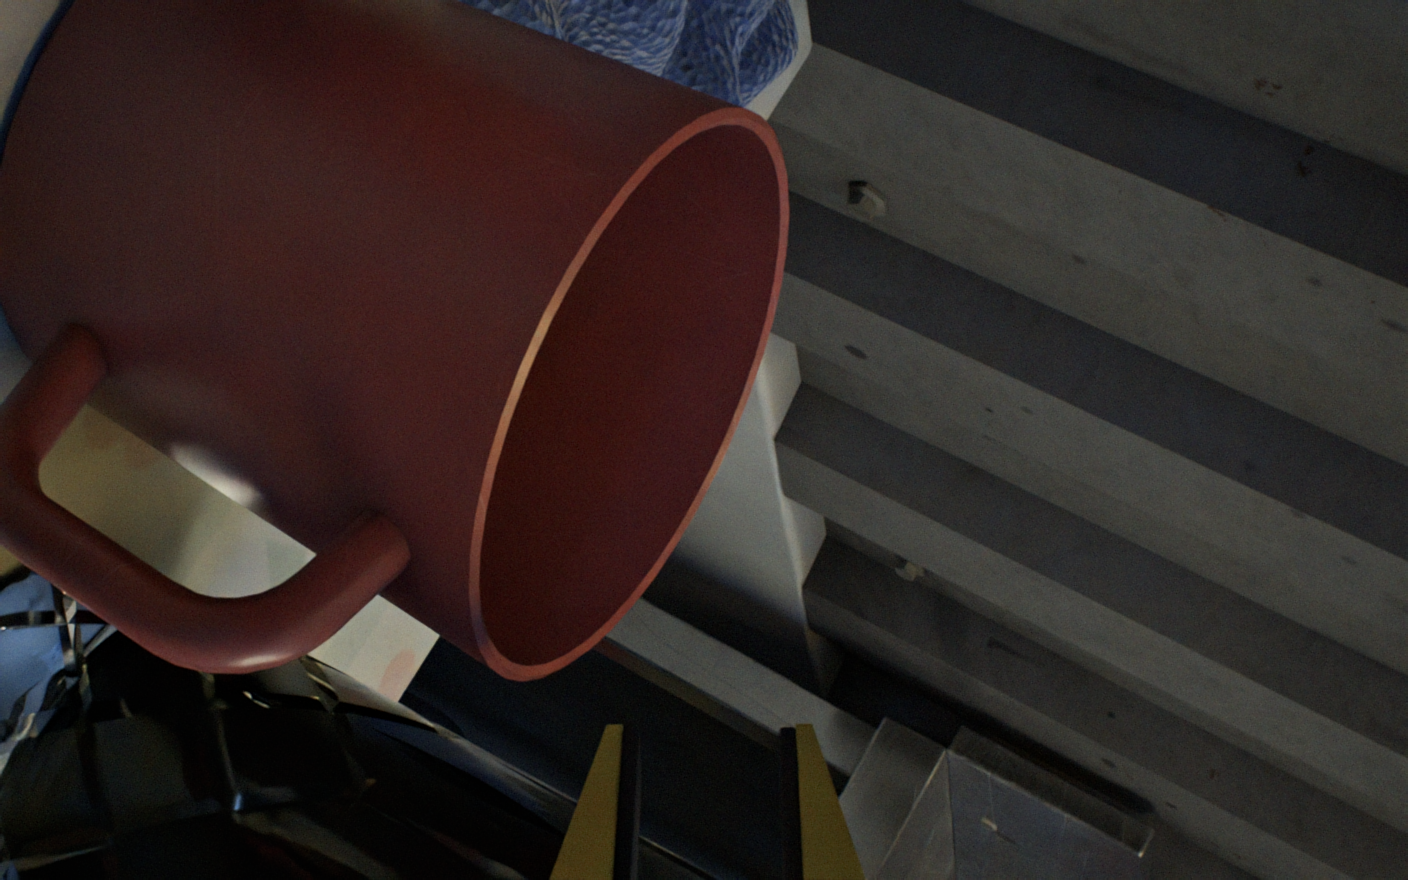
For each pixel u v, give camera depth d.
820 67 0.601
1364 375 0.567
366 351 0.276
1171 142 0.553
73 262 0.302
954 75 0.577
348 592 0.277
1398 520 0.631
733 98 0.439
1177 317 0.640
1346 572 0.655
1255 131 0.546
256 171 0.285
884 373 0.729
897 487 0.809
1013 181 0.591
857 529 0.851
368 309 0.276
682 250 0.333
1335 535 0.641
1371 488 0.635
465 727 1.584
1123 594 0.773
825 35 0.592
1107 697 0.884
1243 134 0.547
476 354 0.268
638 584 0.330
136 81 0.296
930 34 0.581
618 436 0.341
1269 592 0.744
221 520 0.398
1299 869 0.865
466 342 0.269
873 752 0.936
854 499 0.829
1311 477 0.642
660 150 0.273
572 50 0.295
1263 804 0.857
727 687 0.967
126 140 0.295
